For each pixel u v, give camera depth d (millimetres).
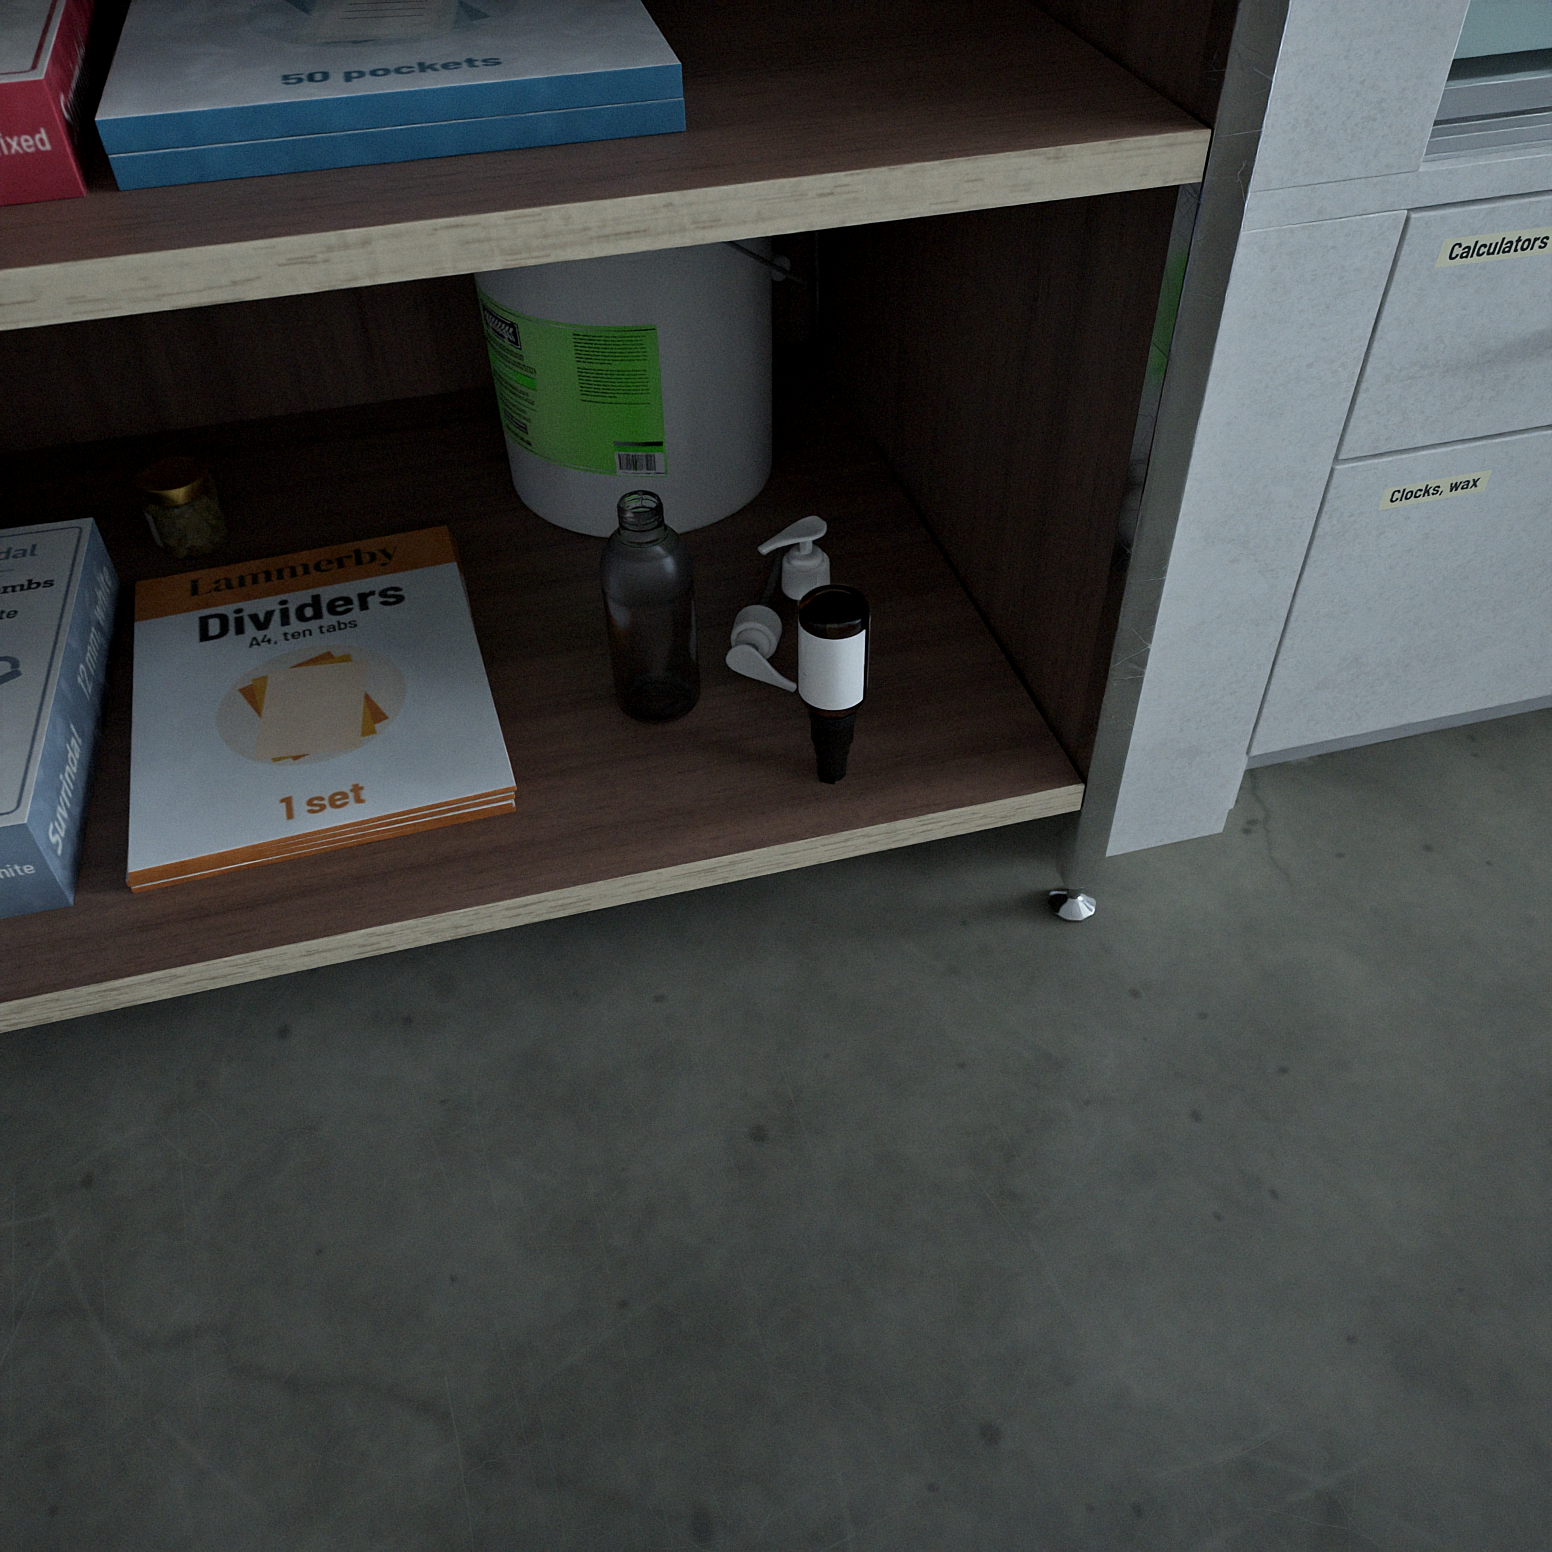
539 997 911
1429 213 703
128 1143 837
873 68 659
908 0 739
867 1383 725
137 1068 876
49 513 1106
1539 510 867
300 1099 857
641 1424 712
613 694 932
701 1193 806
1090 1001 901
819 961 928
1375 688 943
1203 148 597
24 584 916
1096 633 817
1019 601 926
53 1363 741
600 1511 682
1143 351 698
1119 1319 747
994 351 887
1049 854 996
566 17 632
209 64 591
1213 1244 778
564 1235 788
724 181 560
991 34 694
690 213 559
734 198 559
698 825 841
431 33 617
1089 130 594
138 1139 839
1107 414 750
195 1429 714
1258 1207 793
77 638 893
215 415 1203
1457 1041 873
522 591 1019
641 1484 691
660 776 873
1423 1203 794
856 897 969
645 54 591
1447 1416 708
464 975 925
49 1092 864
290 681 917
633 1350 740
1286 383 751
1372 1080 854
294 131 563
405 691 907
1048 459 837
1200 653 875
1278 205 678
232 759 862
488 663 958
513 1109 849
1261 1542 667
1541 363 787
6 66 538
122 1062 880
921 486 1082
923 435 1054
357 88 565
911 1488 687
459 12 640
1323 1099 844
